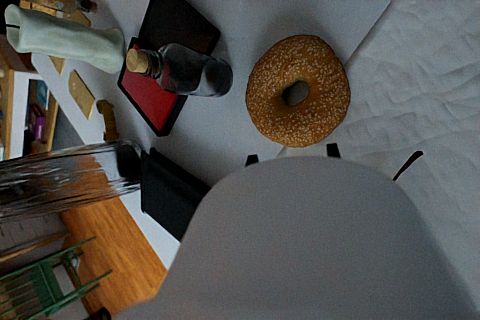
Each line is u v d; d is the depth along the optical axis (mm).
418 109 157
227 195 64
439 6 142
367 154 178
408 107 159
